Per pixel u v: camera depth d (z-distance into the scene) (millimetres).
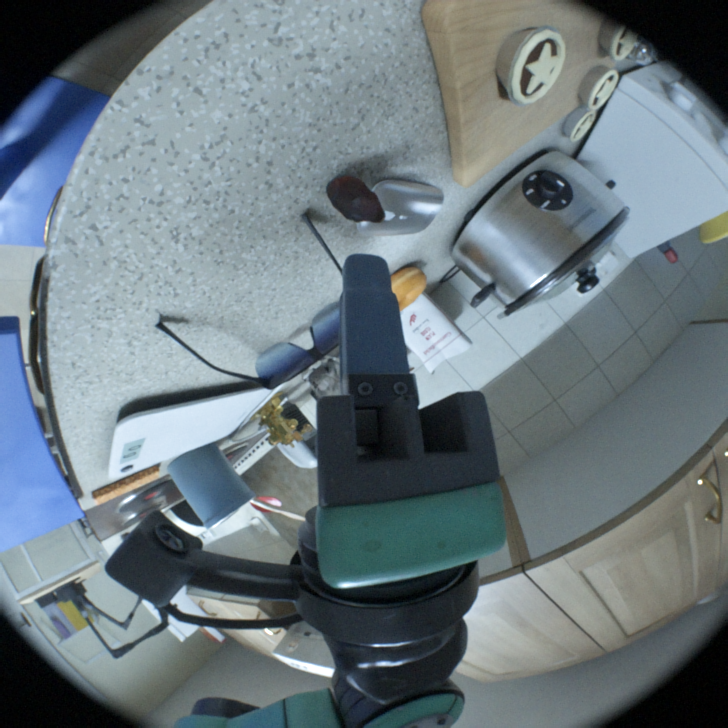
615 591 199
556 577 242
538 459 501
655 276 356
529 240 238
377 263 84
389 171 140
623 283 397
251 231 121
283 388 441
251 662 920
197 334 162
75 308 71
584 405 470
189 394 221
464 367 565
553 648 240
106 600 824
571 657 220
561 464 423
